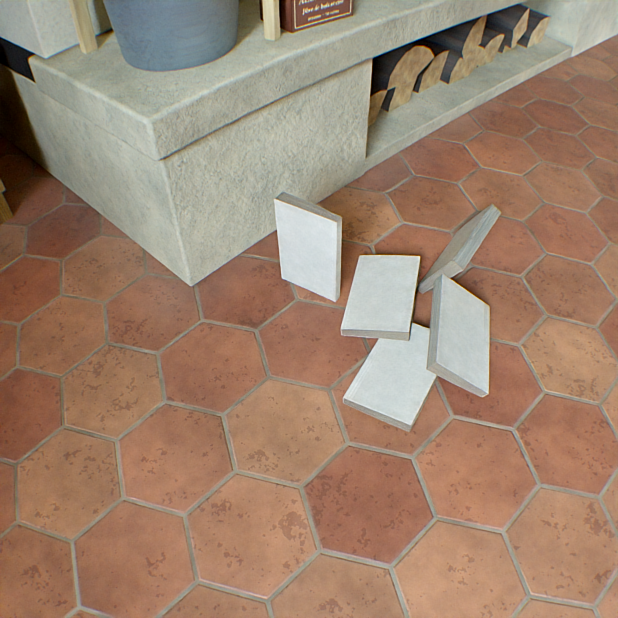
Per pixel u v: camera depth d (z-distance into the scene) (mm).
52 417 812
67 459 776
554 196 1085
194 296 934
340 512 736
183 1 619
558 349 875
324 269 871
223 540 716
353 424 805
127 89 690
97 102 704
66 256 994
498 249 995
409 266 921
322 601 675
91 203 1052
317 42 759
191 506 741
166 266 964
